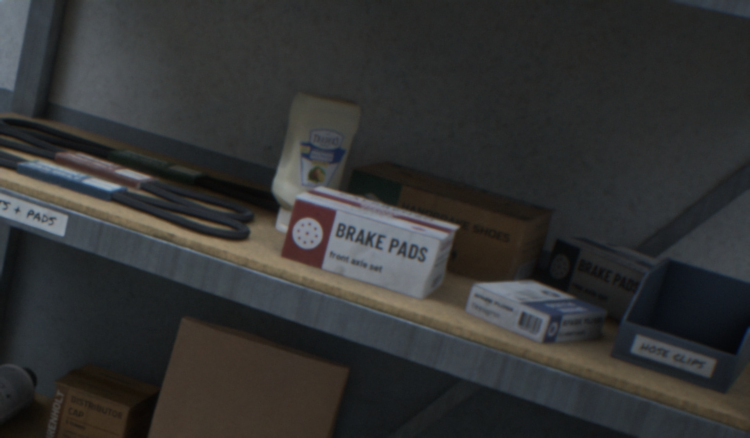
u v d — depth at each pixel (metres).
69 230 1.579
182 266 1.529
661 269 1.507
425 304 1.468
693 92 1.643
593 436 1.771
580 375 1.373
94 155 1.820
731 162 1.640
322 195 1.543
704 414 1.331
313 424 1.748
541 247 1.678
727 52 1.619
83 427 1.863
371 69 1.798
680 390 1.363
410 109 1.787
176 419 1.798
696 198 1.664
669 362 1.397
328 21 1.809
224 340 1.767
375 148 1.816
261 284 1.494
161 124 1.936
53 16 1.934
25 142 1.807
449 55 1.753
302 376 1.741
